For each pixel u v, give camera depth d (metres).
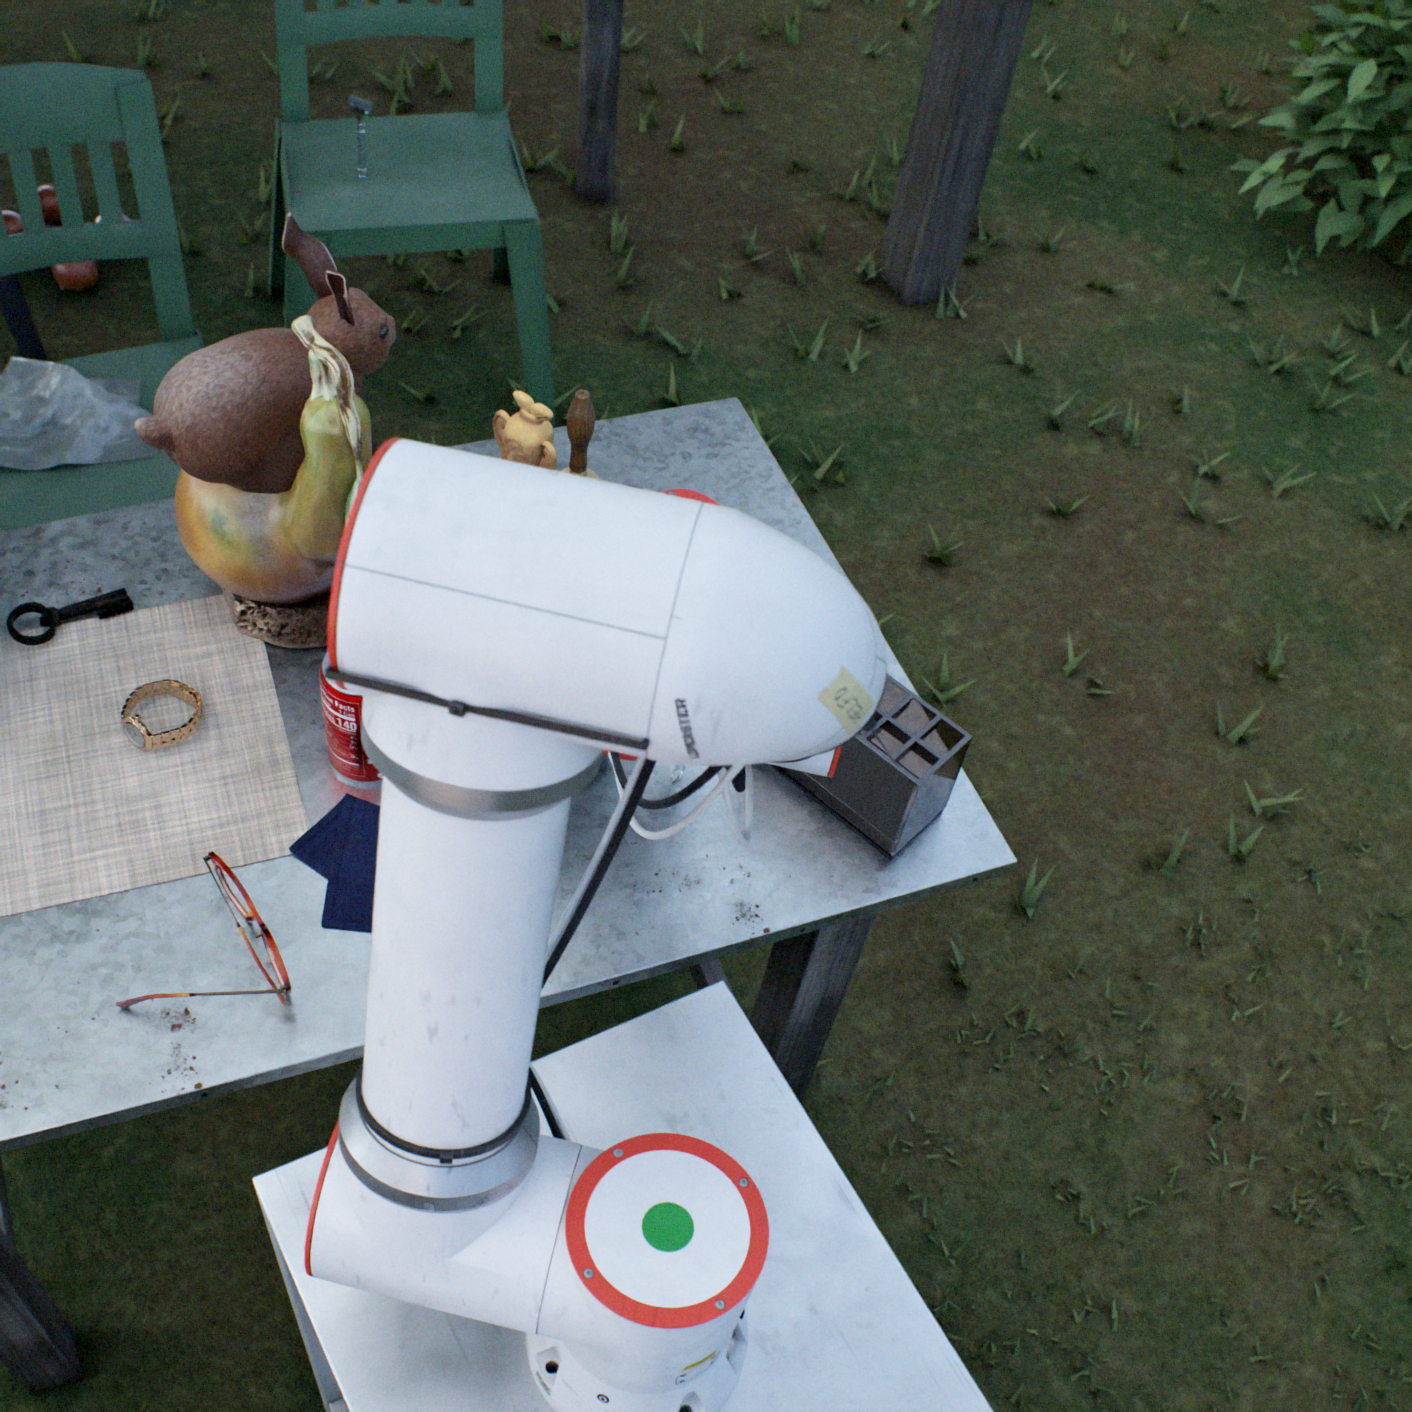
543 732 0.674
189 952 1.171
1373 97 2.984
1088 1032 2.021
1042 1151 1.907
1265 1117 1.962
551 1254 0.859
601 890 1.244
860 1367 1.029
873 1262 1.078
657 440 1.594
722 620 0.633
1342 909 2.185
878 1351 1.037
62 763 1.268
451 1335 1.018
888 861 1.288
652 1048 1.170
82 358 2.038
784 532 1.525
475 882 0.726
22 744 1.276
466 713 0.661
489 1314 0.876
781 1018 1.531
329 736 1.255
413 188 2.375
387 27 2.419
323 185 2.363
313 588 1.307
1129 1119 1.945
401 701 0.672
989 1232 1.833
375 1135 0.843
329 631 0.651
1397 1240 1.864
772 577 0.646
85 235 1.961
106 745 1.284
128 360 2.045
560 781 0.697
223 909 1.198
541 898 0.757
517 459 1.221
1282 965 2.115
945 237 2.909
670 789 1.314
